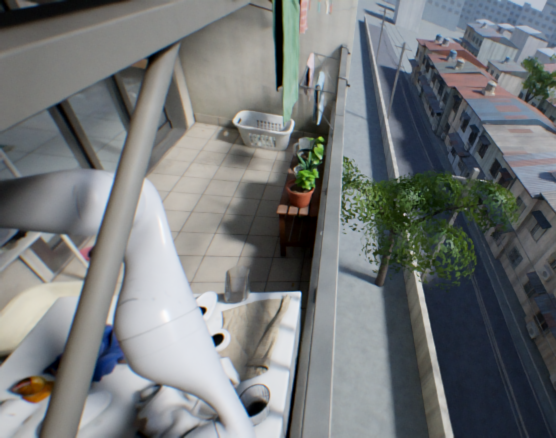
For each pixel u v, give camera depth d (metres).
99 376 0.619
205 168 2.357
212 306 0.807
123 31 0.209
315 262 1.394
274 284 1.798
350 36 2.565
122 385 0.652
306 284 1.866
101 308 0.228
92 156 1.643
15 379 0.608
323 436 0.510
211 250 1.836
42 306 1.339
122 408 0.625
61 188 0.339
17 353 0.638
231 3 0.399
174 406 0.621
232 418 0.423
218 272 1.744
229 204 2.157
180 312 0.405
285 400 0.745
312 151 1.952
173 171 2.227
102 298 0.229
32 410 0.561
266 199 2.312
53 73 0.161
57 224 0.342
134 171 0.254
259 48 2.481
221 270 1.759
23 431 0.560
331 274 0.763
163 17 0.253
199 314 0.434
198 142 2.569
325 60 2.416
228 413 0.422
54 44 0.160
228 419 0.421
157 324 0.382
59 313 0.713
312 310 1.212
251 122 2.833
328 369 0.592
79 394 0.214
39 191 0.337
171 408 0.619
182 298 0.414
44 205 0.338
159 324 0.383
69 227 0.346
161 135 2.426
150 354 0.375
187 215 1.973
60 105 1.431
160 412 0.599
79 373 0.215
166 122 2.492
